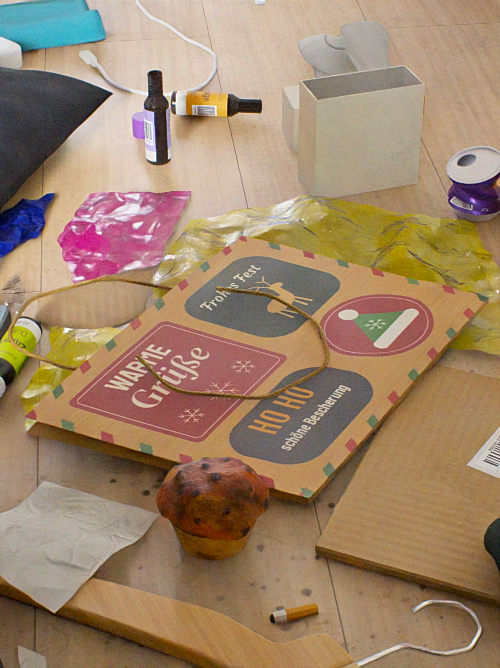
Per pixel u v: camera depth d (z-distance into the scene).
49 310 1.162
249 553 0.930
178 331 1.077
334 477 0.993
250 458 0.981
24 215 1.282
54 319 1.152
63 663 0.852
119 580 0.909
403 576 0.906
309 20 1.680
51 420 0.998
